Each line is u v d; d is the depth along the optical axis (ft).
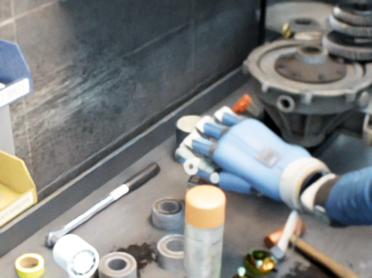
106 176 5.302
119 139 5.407
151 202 5.081
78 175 5.167
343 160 5.299
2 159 3.977
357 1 4.209
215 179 4.026
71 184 5.010
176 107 5.884
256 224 4.760
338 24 4.329
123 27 4.969
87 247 3.814
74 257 3.824
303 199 3.560
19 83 3.516
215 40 6.004
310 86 4.187
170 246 4.525
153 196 5.141
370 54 4.309
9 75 3.678
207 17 5.779
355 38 4.335
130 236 4.775
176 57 5.624
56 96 4.681
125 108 5.327
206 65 6.028
